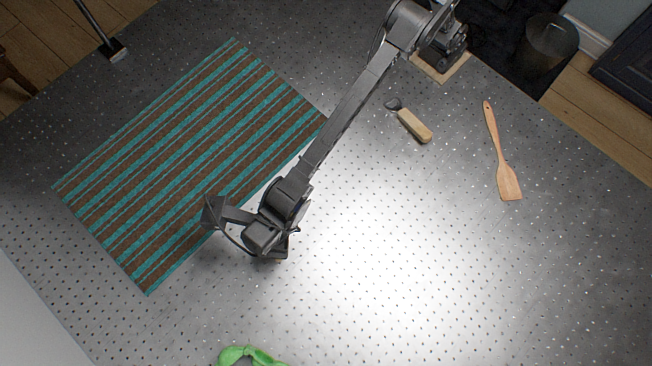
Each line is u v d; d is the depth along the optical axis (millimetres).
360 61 1279
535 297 1061
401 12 757
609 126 2089
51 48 2184
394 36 765
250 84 1242
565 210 1137
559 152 1193
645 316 1049
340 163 1171
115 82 1242
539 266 1087
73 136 1186
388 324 1035
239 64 1264
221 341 1016
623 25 2005
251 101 1224
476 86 1258
